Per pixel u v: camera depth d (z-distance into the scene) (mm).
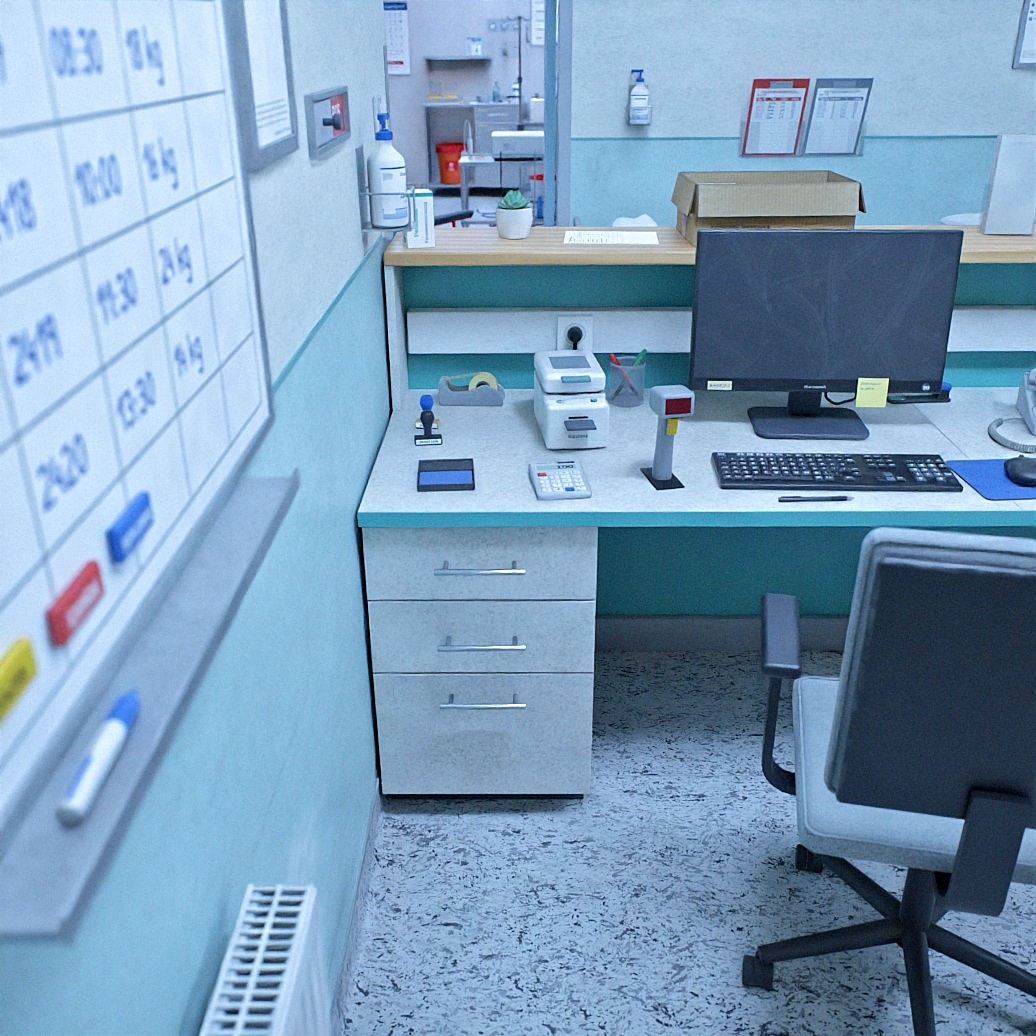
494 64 10391
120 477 761
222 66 1019
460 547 1912
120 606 760
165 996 898
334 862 1685
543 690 2047
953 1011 1760
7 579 595
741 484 1931
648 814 2208
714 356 2165
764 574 2713
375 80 2168
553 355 2226
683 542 2675
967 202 4387
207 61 971
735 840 2136
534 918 1951
